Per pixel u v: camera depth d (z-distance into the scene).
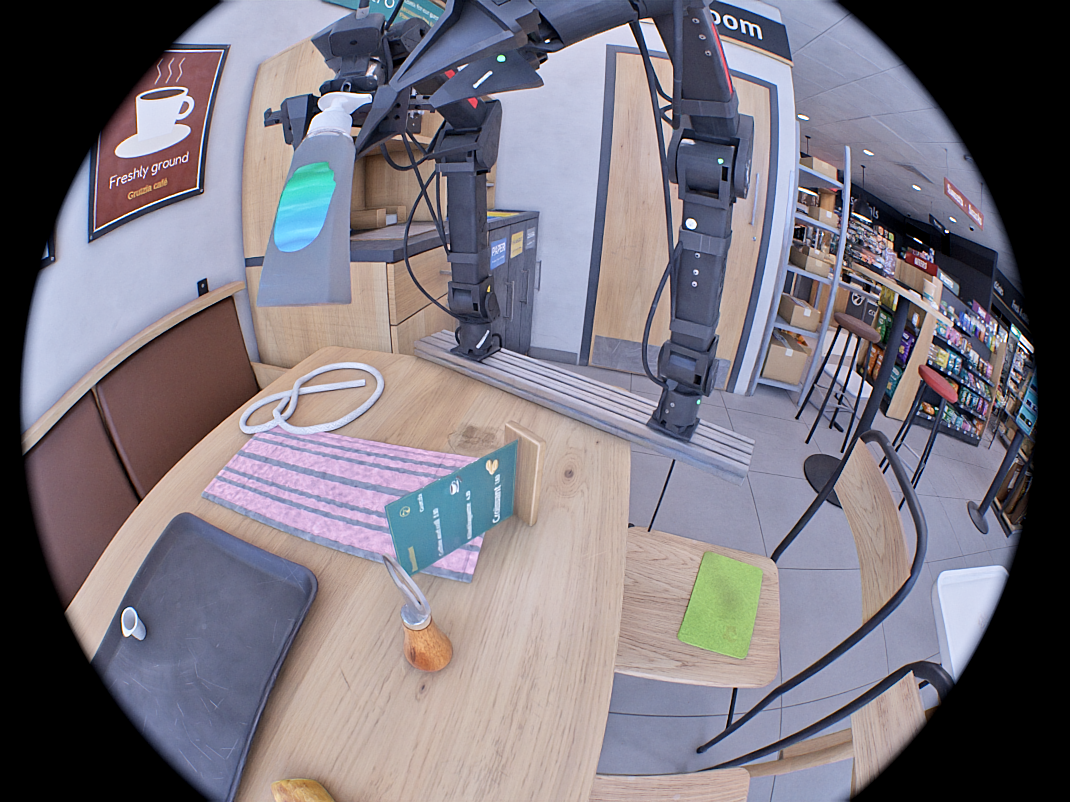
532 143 1.919
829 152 3.883
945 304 1.786
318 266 0.222
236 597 0.292
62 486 0.275
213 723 0.149
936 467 1.664
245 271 0.943
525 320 2.278
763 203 1.751
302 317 0.969
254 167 0.757
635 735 0.727
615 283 2.237
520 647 0.310
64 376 0.308
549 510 0.464
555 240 2.193
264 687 0.217
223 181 0.715
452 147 0.504
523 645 0.312
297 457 0.498
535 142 1.912
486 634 0.320
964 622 0.156
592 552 0.411
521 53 0.200
